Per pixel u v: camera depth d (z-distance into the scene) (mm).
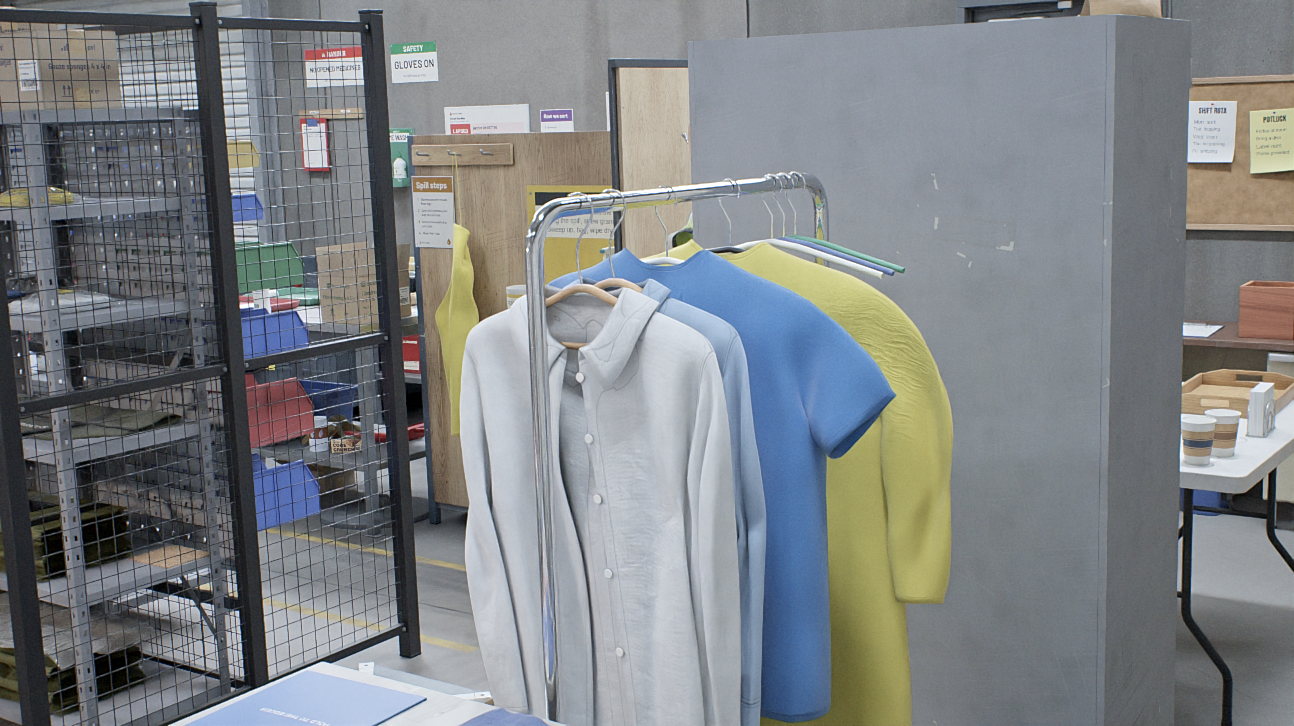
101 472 4800
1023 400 2877
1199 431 3924
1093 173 2734
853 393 2210
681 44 7719
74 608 3948
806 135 3057
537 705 2359
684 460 2135
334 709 2185
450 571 5761
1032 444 2880
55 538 4117
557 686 2215
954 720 3067
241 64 9541
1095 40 2696
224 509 4474
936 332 2959
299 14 9265
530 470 2344
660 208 5257
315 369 8460
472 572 2386
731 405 2169
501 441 2319
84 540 4207
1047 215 2795
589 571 2300
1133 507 2939
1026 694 2967
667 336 2117
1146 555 3028
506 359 2321
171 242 4410
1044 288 2819
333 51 9142
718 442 2084
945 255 2923
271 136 9567
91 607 4844
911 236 2958
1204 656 4640
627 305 2154
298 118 9410
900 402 2373
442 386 6282
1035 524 2901
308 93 9326
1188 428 3938
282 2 9334
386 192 4621
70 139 4612
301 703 2212
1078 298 2785
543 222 2118
